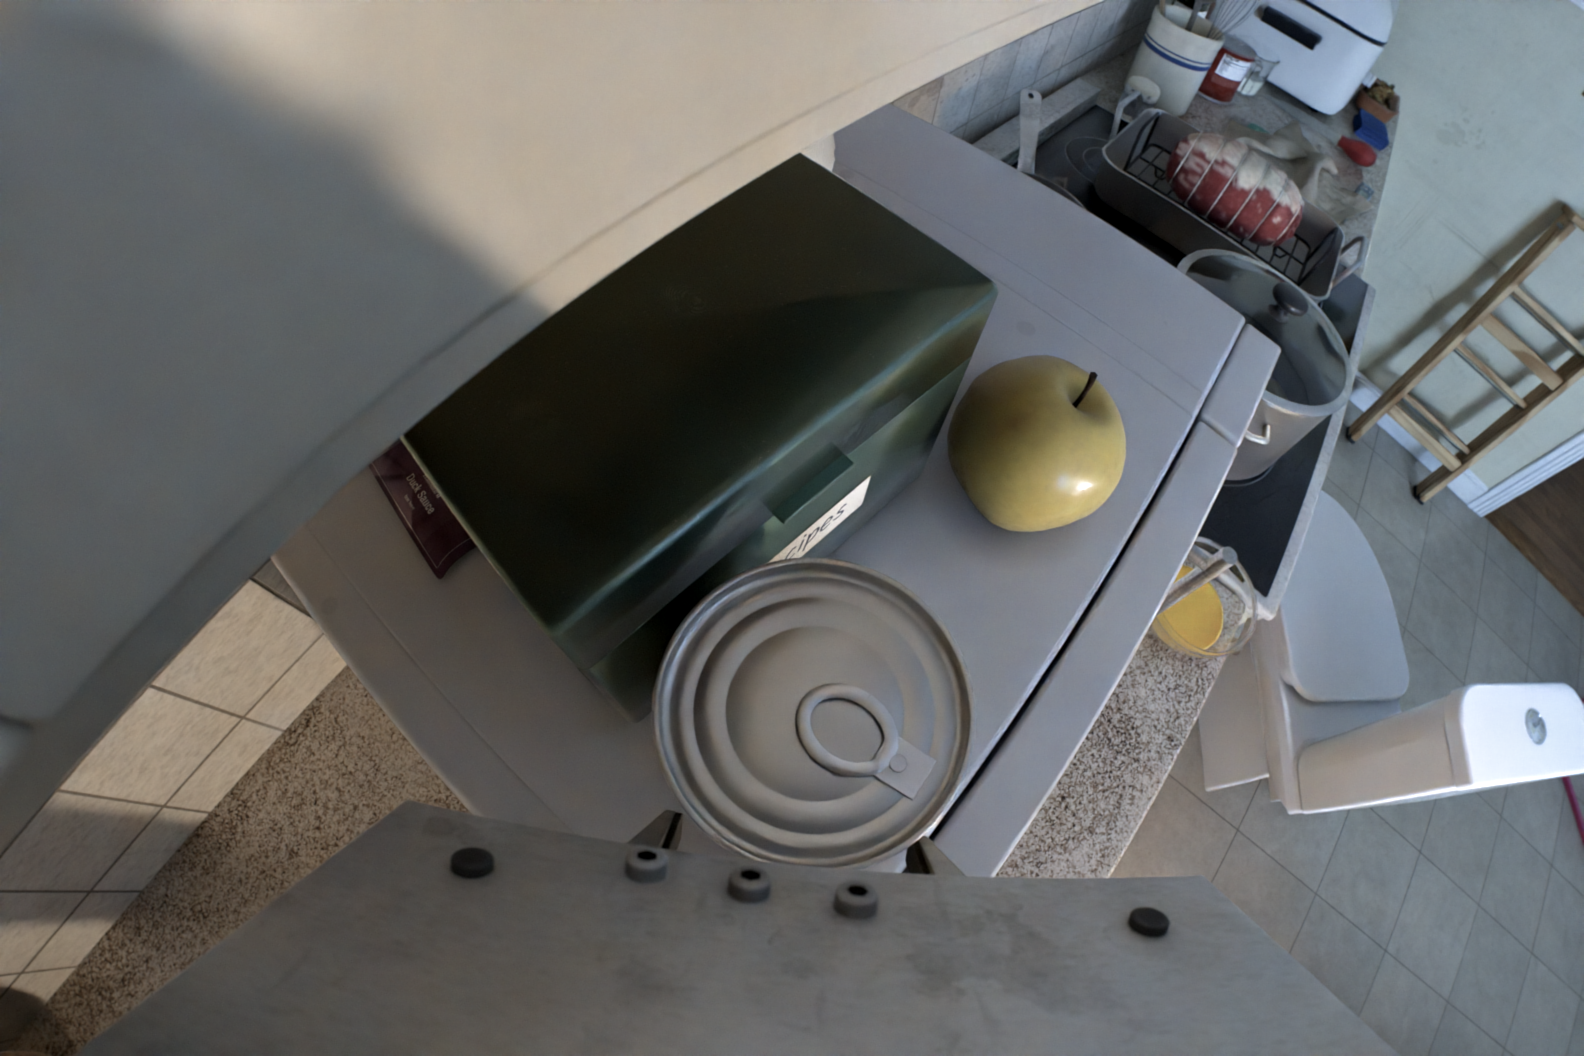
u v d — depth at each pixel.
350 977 0.055
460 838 0.089
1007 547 0.298
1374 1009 1.218
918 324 0.193
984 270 0.373
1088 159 0.914
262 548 0.065
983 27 0.079
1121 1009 0.066
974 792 0.255
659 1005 0.063
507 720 0.249
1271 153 1.004
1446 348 1.523
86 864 0.351
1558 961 1.255
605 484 0.163
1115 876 1.349
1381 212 1.558
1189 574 0.400
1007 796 0.255
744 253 0.200
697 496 0.164
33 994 0.343
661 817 0.163
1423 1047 1.171
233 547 0.061
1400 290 1.669
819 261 0.201
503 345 0.080
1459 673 1.627
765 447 0.171
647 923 0.078
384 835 0.084
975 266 0.374
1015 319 0.358
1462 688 0.756
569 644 0.156
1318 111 1.183
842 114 0.104
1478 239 1.389
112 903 0.391
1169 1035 0.061
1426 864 1.377
